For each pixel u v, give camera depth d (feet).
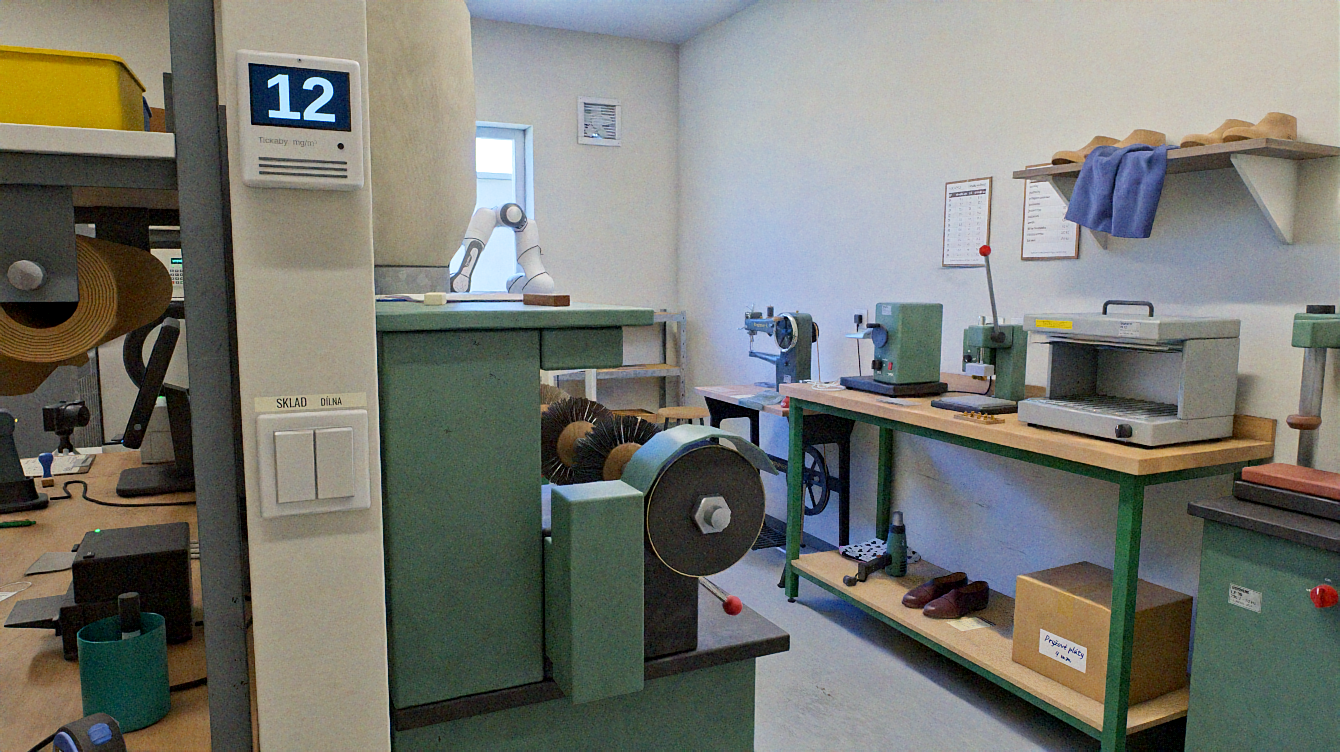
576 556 2.991
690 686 3.689
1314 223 7.052
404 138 4.790
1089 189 7.801
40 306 2.495
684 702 3.685
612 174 16.993
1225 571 6.399
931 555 11.350
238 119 2.027
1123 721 7.082
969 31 10.341
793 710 8.603
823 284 13.246
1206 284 7.890
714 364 16.536
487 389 3.112
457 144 4.992
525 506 3.221
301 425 2.193
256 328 2.149
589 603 3.031
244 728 2.331
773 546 12.782
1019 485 9.969
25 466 6.555
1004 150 9.946
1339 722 5.741
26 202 2.096
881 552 11.415
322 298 2.206
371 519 2.317
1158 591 7.875
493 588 3.202
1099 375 8.473
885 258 11.916
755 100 14.776
